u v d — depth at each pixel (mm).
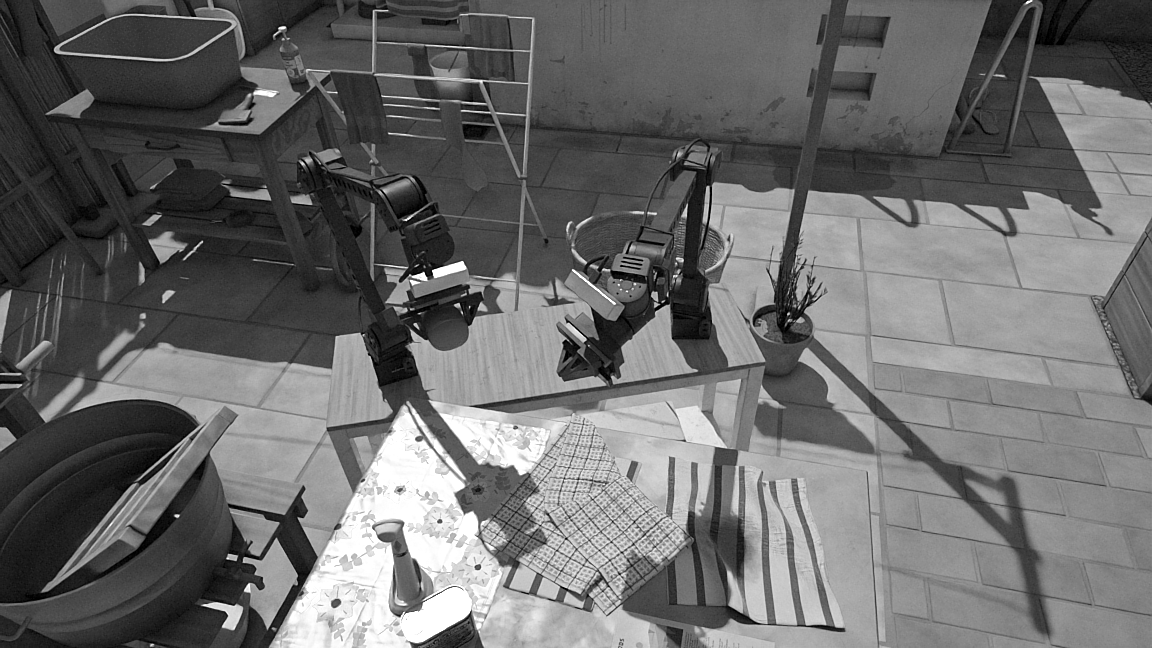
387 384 1779
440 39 5017
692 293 1725
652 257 1106
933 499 2222
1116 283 2740
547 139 3992
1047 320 2784
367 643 1122
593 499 1273
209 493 1526
